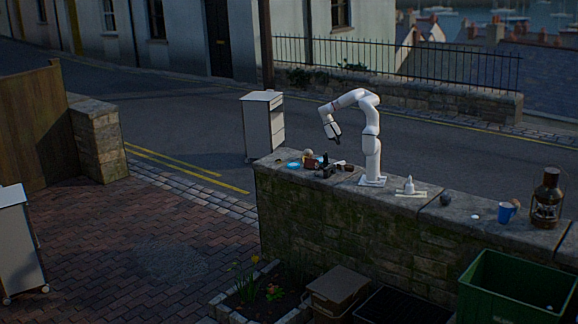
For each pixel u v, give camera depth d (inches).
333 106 141.74
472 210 120.27
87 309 149.39
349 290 128.89
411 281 131.73
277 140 254.84
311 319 142.28
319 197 144.72
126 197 226.68
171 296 155.28
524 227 110.77
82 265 173.74
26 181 232.62
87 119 231.91
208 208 212.41
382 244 134.34
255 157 255.10
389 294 133.42
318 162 149.39
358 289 129.35
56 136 240.40
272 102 244.50
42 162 237.56
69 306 150.78
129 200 223.62
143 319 144.98
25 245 149.48
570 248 100.92
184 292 157.05
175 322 143.03
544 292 102.99
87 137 237.46
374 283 140.79
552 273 100.57
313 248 153.23
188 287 159.60
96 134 232.66
